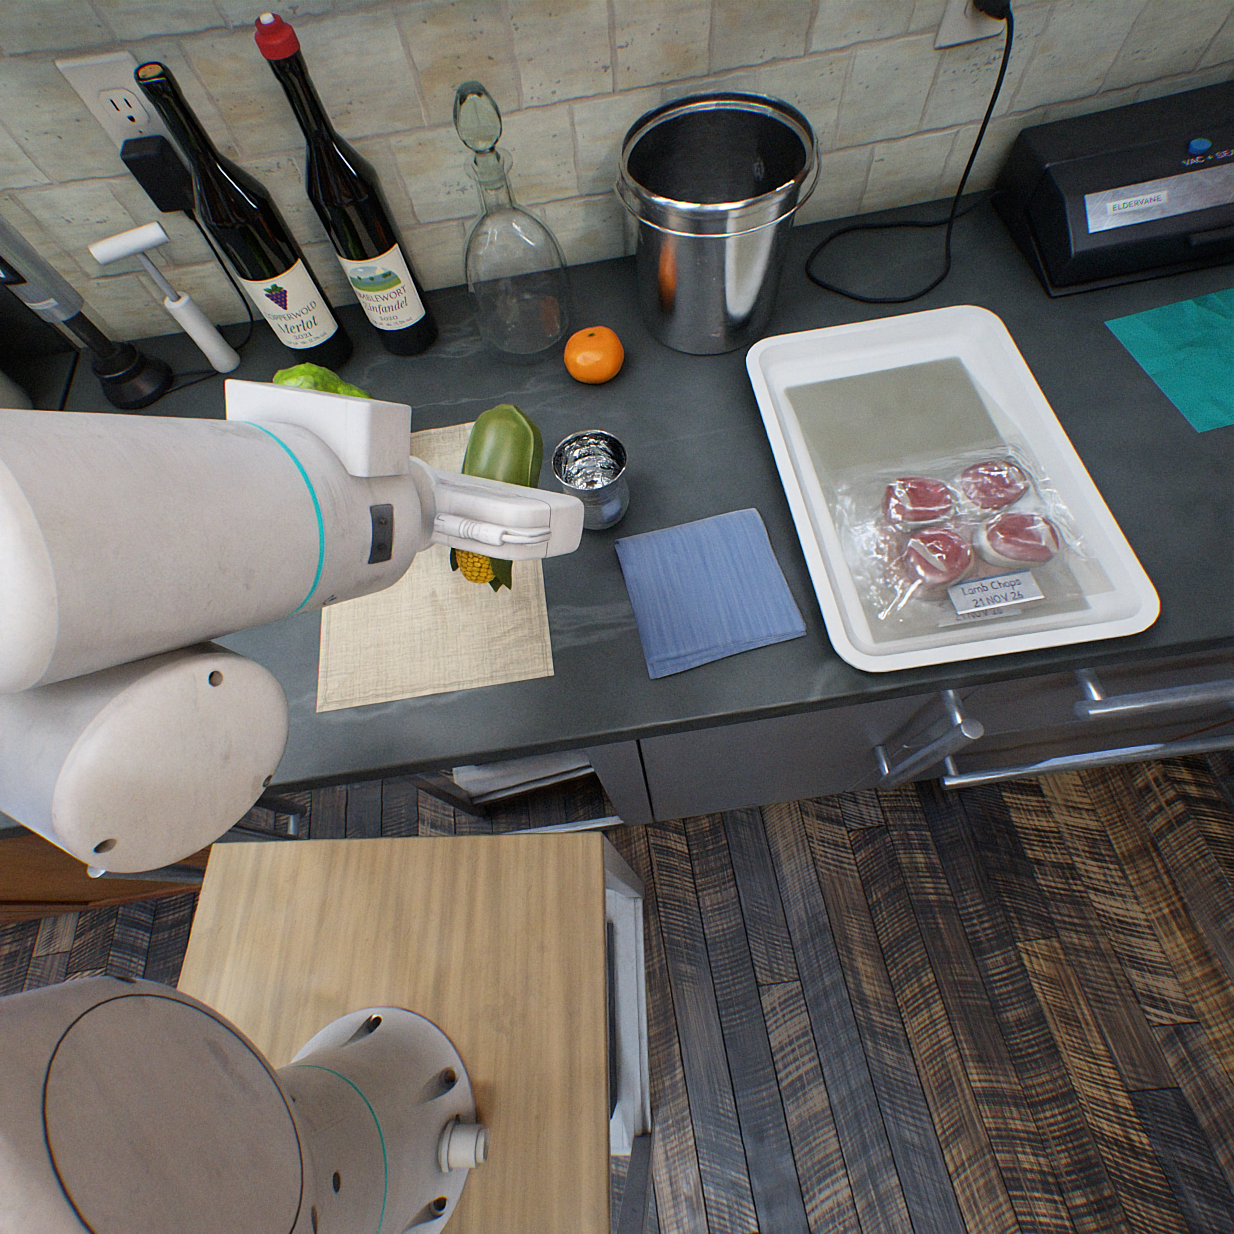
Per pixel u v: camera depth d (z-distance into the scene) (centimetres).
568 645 63.2
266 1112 21.8
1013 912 129.4
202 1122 19.5
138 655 25.4
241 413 33.9
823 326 78.0
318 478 30.3
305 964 54.2
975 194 85.4
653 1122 115.2
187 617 25.5
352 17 62.0
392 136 70.7
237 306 85.8
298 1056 50.6
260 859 58.3
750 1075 121.8
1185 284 75.4
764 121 68.3
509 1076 49.6
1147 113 75.9
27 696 25.8
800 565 64.6
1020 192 78.6
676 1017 126.8
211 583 25.6
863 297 78.8
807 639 61.2
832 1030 123.7
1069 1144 114.2
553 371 78.9
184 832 28.8
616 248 85.5
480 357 81.0
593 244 84.6
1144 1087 116.7
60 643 21.7
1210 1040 118.8
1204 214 71.9
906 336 74.4
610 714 59.8
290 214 76.5
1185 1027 119.7
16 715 25.6
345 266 71.5
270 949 55.0
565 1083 49.0
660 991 129.0
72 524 21.1
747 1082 121.4
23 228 74.8
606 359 73.4
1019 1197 111.9
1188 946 124.7
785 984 127.5
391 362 82.1
